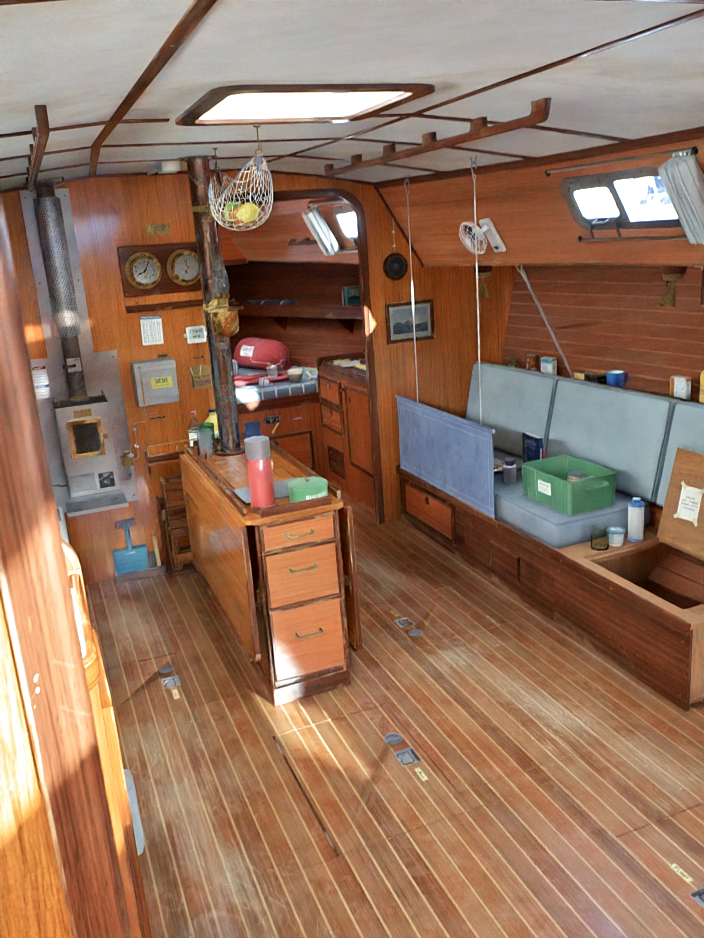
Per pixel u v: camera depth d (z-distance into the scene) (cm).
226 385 354.2
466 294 459.2
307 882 215.0
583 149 305.0
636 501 334.6
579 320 425.8
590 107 234.6
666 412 341.7
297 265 623.6
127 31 127.2
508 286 467.9
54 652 47.8
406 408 440.1
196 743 278.1
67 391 390.7
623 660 302.7
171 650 343.0
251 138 283.0
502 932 195.6
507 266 464.7
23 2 101.6
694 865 211.4
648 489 348.5
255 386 541.5
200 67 161.8
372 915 203.2
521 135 285.8
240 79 176.9
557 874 211.6
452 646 329.5
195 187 331.9
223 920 204.9
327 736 276.7
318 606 292.8
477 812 235.9
